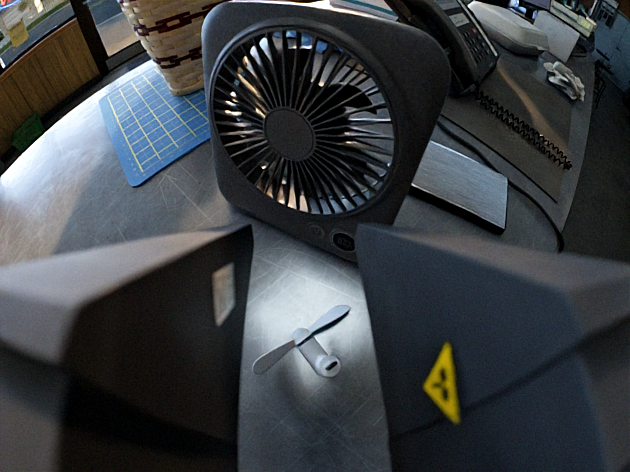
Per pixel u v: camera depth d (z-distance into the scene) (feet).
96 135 1.054
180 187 0.888
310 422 0.578
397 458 0.177
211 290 0.169
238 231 0.260
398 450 0.178
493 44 1.326
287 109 0.490
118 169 0.937
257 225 0.823
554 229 0.821
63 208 0.851
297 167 0.581
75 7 4.667
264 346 0.664
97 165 0.954
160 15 0.749
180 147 0.969
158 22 0.774
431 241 0.170
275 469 0.515
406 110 0.411
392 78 0.383
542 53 1.894
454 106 1.131
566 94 1.449
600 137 6.894
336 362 0.551
